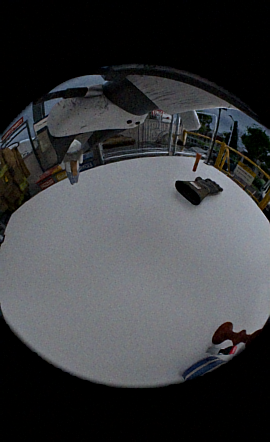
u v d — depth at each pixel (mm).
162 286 181
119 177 434
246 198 389
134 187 378
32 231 264
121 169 491
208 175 495
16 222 302
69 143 70
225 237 240
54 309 128
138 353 83
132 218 287
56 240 244
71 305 146
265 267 139
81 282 183
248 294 116
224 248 219
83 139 873
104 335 112
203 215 292
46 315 108
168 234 254
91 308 150
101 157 613
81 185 416
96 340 100
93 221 283
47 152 721
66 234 257
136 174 447
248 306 90
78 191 386
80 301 156
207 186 337
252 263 171
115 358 69
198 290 167
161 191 362
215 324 102
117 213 299
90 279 189
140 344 101
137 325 132
